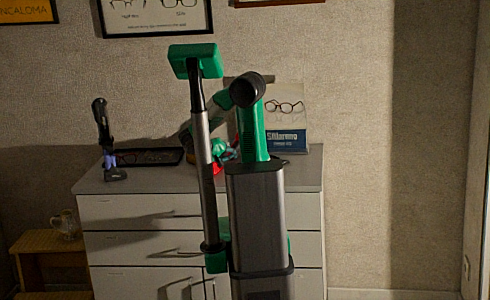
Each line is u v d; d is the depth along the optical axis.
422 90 2.526
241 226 1.852
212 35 2.571
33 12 2.640
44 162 2.925
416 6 2.408
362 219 2.786
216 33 2.565
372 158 2.669
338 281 2.927
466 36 2.423
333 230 2.830
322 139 2.671
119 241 2.480
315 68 2.557
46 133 2.865
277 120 2.576
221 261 1.925
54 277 3.170
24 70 2.761
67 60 2.712
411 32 2.447
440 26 2.423
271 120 2.580
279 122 2.578
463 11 2.391
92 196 2.420
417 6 2.408
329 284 2.941
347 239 2.836
